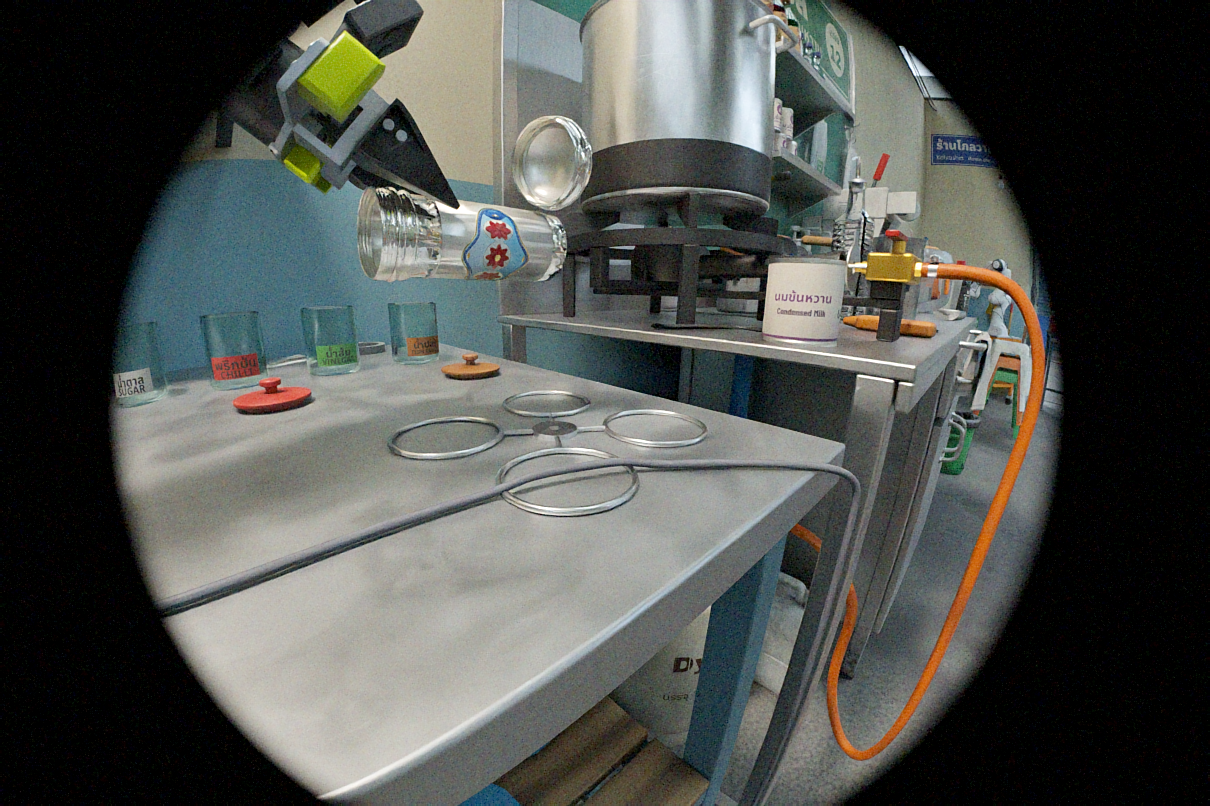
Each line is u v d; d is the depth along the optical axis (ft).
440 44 2.186
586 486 0.701
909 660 3.086
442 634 0.390
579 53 2.325
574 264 2.232
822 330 1.253
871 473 1.103
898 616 3.608
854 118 5.556
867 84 7.292
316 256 2.055
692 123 1.616
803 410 3.019
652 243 1.704
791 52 3.003
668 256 2.033
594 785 1.154
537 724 0.352
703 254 2.074
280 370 1.636
